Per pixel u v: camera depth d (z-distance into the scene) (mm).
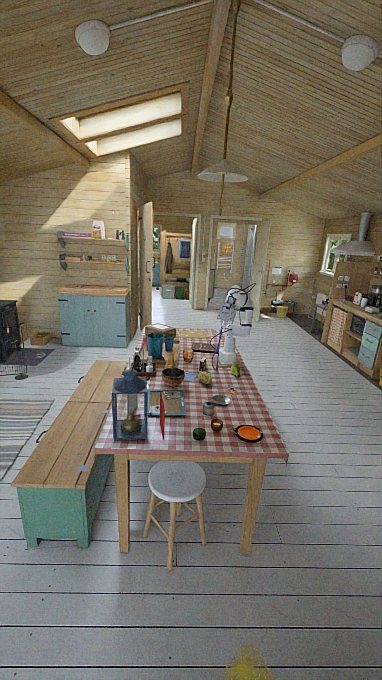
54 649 1295
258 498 1586
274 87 2468
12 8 1512
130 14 1736
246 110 3022
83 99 2540
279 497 2120
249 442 1442
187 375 2087
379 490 2226
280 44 1973
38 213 4336
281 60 2120
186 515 1946
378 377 4049
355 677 1260
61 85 2265
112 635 1350
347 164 3441
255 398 1845
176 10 1772
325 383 3865
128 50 2051
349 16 1599
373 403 3441
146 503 2017
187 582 1572
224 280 10565
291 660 1301
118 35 1884
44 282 4650
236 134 3720
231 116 3275
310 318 7080
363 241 5075
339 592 1563
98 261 4403
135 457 1486
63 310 4432
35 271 4594
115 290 4377
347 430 2920
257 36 1975
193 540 1789
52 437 1884
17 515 1885
